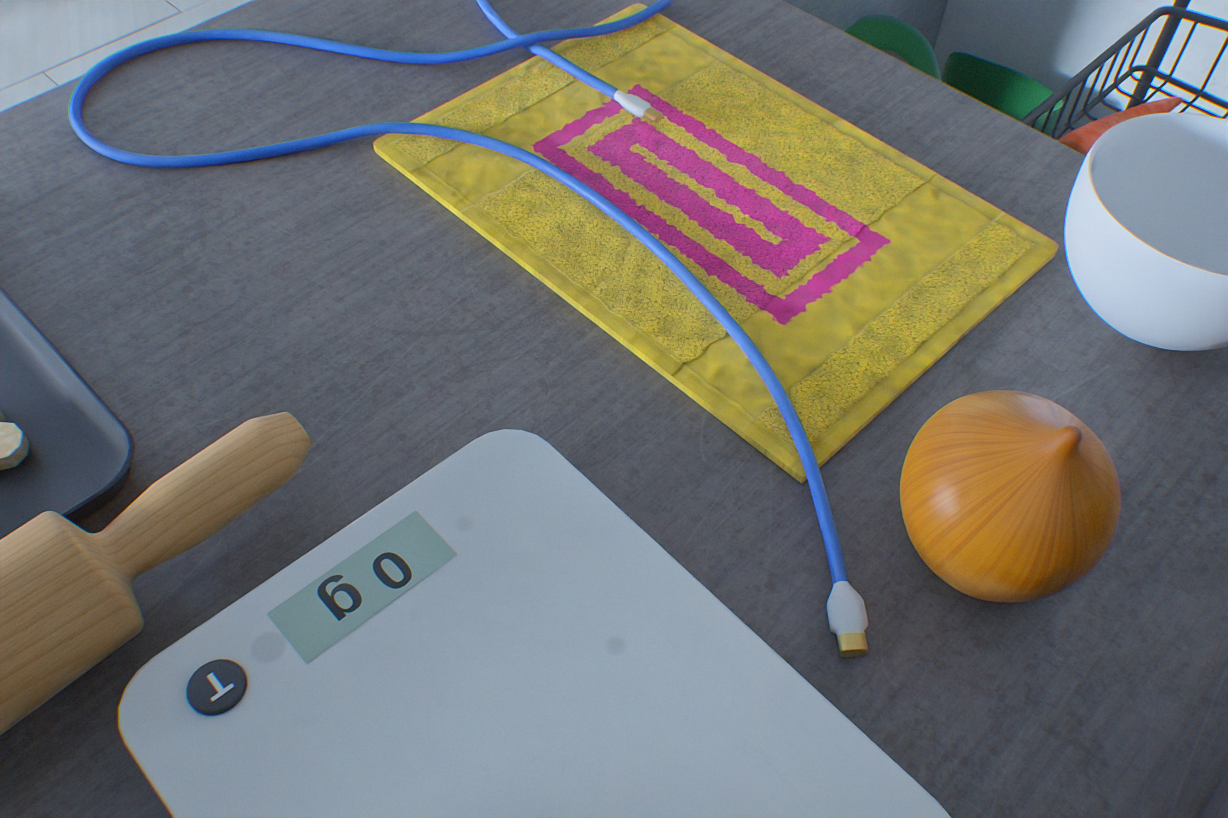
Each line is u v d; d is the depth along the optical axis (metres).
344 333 0.458
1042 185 0.531
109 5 2.225
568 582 0.366
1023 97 1.662
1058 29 1.651
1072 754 0.351
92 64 2.097
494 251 0.491
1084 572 0.357
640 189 0.515
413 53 0.577
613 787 0.323
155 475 0.410
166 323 0.459
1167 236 0.491
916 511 0.365
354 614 0.356
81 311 0.462
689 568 0.391
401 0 0.619
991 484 0.346
